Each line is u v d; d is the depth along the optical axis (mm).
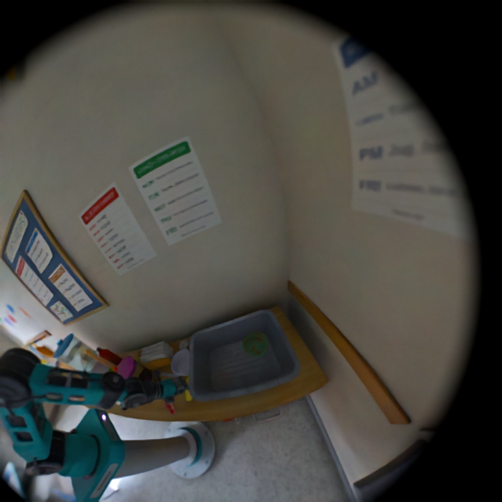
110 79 127
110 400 205
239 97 197
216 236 434
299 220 344
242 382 414
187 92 187
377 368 143
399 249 91
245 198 370
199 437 629
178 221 396
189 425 731
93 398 182
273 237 447
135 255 443
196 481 381
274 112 186
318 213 255
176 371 534
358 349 210
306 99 105
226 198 369
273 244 463
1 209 219
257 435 553
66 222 337
